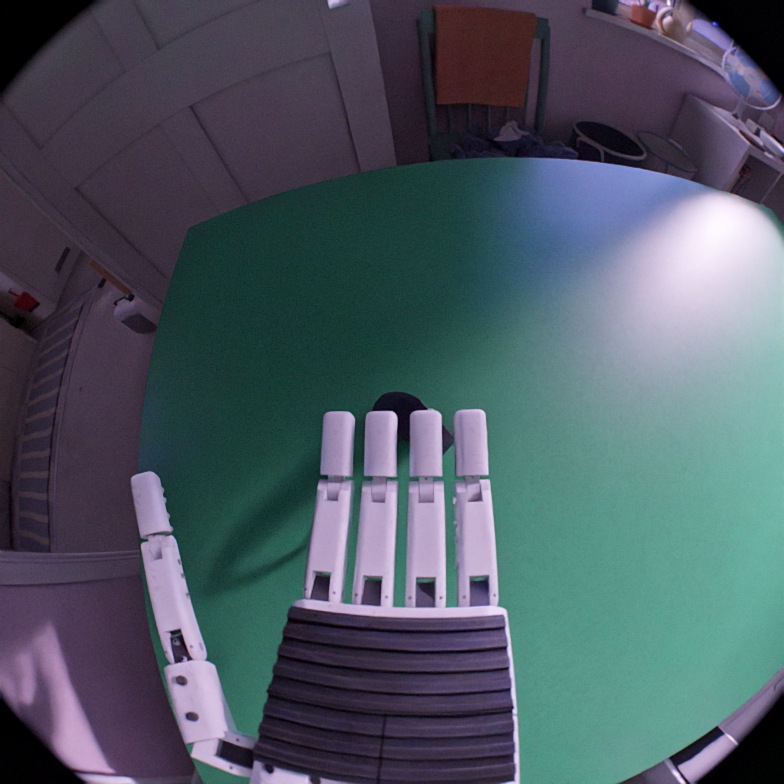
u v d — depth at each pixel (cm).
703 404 21.7
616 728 12.9
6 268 107.0
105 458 110.2
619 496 20.9
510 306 27.5
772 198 57.0
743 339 22.6
